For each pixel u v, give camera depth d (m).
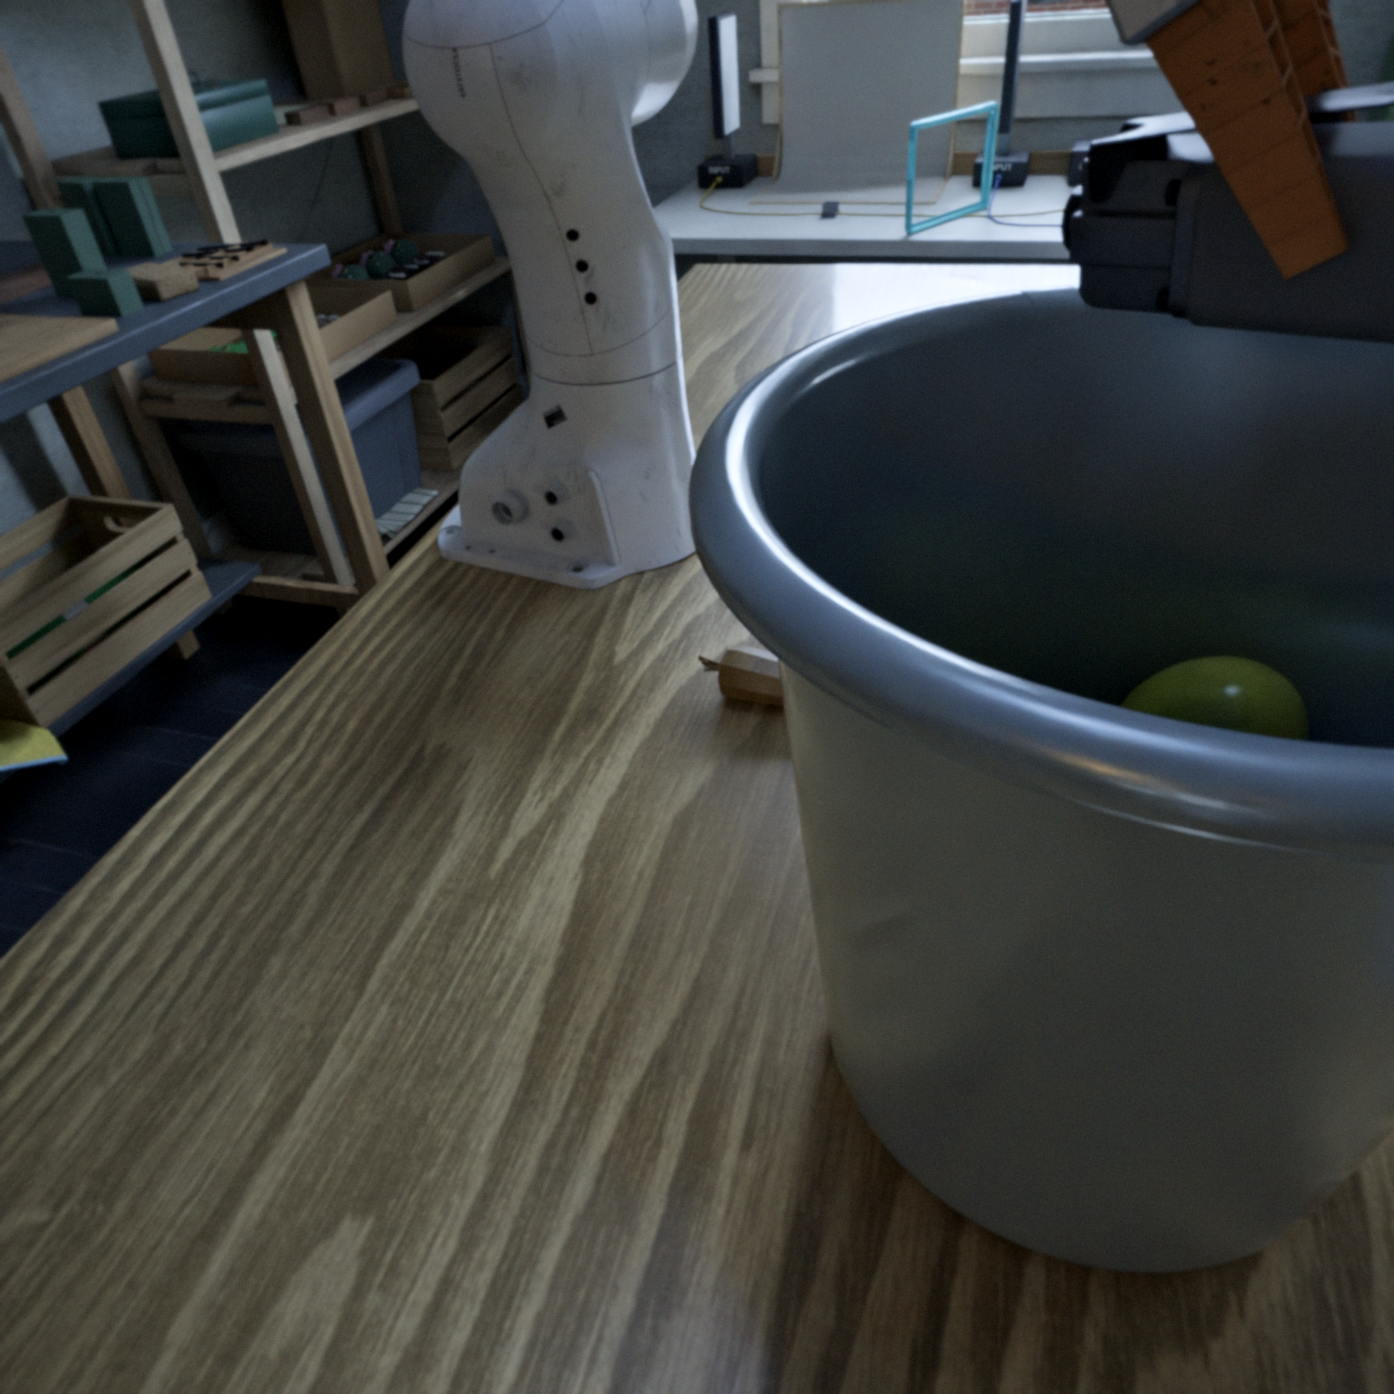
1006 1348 0.340
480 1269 0.372
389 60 2.471
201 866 0.547
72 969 0.496
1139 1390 0.328
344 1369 0.348
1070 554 0.424
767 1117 0.411
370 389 2.302
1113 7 0.202
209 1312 0.366
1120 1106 0.272
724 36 2.170
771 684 0.608
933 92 2.190
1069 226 0.273
